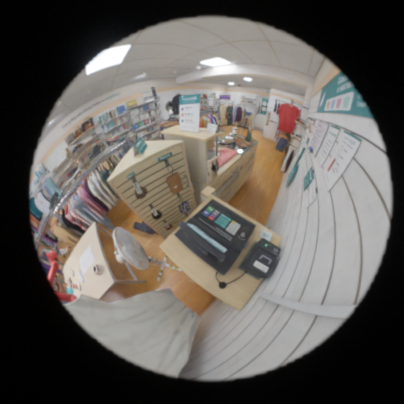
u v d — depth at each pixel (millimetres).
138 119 2217
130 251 592
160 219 920
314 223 334
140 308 241
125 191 538
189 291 1073
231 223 664
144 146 587
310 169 615
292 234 517
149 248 1436
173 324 272
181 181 767
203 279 512
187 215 1138
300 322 74
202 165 840
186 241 579
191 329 297
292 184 1106
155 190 701
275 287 326
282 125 1692
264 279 474
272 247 493
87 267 516
